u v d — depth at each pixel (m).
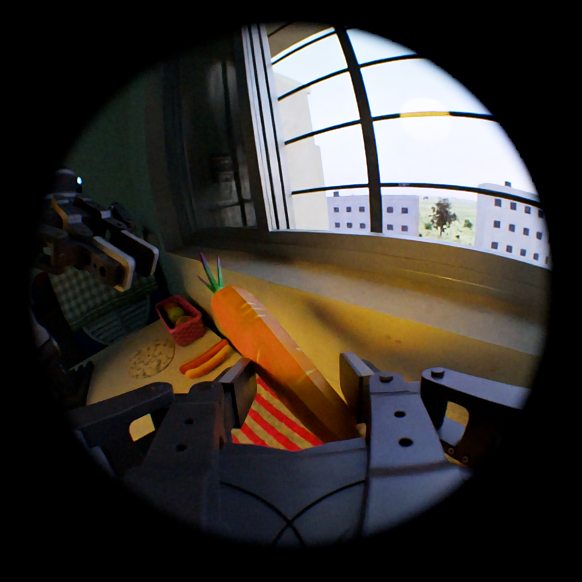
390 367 0.179
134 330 0.892
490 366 0.099
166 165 0.619
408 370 0.164
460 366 0.122
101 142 0.737
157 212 0.652
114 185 0.956
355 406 0.068
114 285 0.085
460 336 0.117
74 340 0.693
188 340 0.468
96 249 0.078
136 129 0.618
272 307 0.288
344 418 0.069
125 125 0.824
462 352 0.118
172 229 0.718
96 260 0.076
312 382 0.081
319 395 0.077
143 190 0.751
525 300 0.108
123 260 0.085
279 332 0.104
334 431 0.066
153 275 0.923
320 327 0.231
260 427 0.255
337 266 0.283
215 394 0.055
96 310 0.698
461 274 0.164
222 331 0.524
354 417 0.069
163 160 0.602
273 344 0.096
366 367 0.074
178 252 0.629
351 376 0.076
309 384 0.081
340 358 0.099
